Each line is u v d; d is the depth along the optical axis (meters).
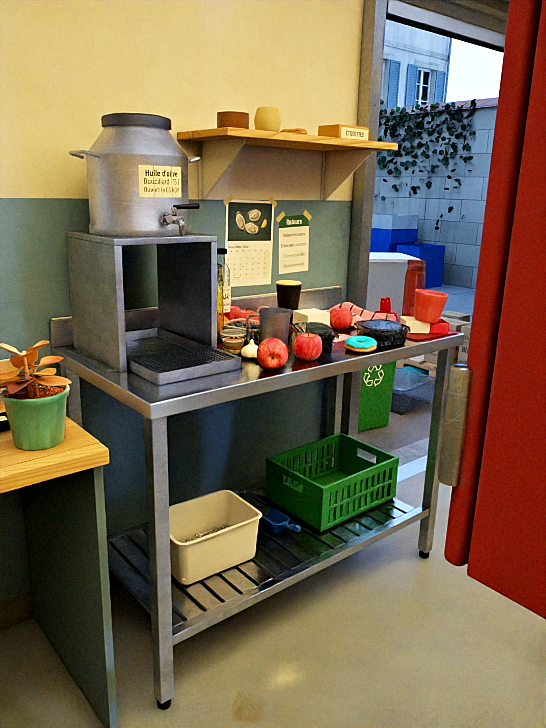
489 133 8.220
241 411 2.303
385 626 1.941
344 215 2.409
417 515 2.194
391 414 3.780
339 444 2.467
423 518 2.266
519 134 0.165
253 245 2.156
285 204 2.207
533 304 0.168
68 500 1.486
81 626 1.568
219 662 1.778
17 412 1.237
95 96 1.690
